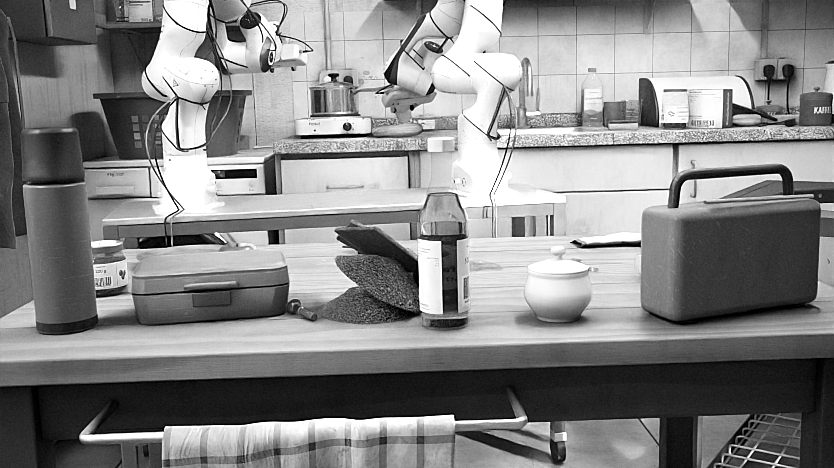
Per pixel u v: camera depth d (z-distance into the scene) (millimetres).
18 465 1077
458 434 2660
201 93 2178
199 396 1086
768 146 2814
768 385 1108
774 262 1113
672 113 2884
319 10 3311
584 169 2806
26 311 1247
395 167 2786
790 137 2794
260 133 3376
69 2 2497
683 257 1058
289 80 3348
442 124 3375
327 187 2757
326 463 980
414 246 1702
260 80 3345
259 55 2628
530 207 2304
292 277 1435
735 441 2347
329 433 971
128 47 3309
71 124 2885
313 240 2814
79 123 2959
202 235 2821
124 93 2788
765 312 1132
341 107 2985
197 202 2188
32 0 2351
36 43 2600
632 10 3340
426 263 1076
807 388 1110
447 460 977
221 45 2618
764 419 2715
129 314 1213
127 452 2184
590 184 2814
